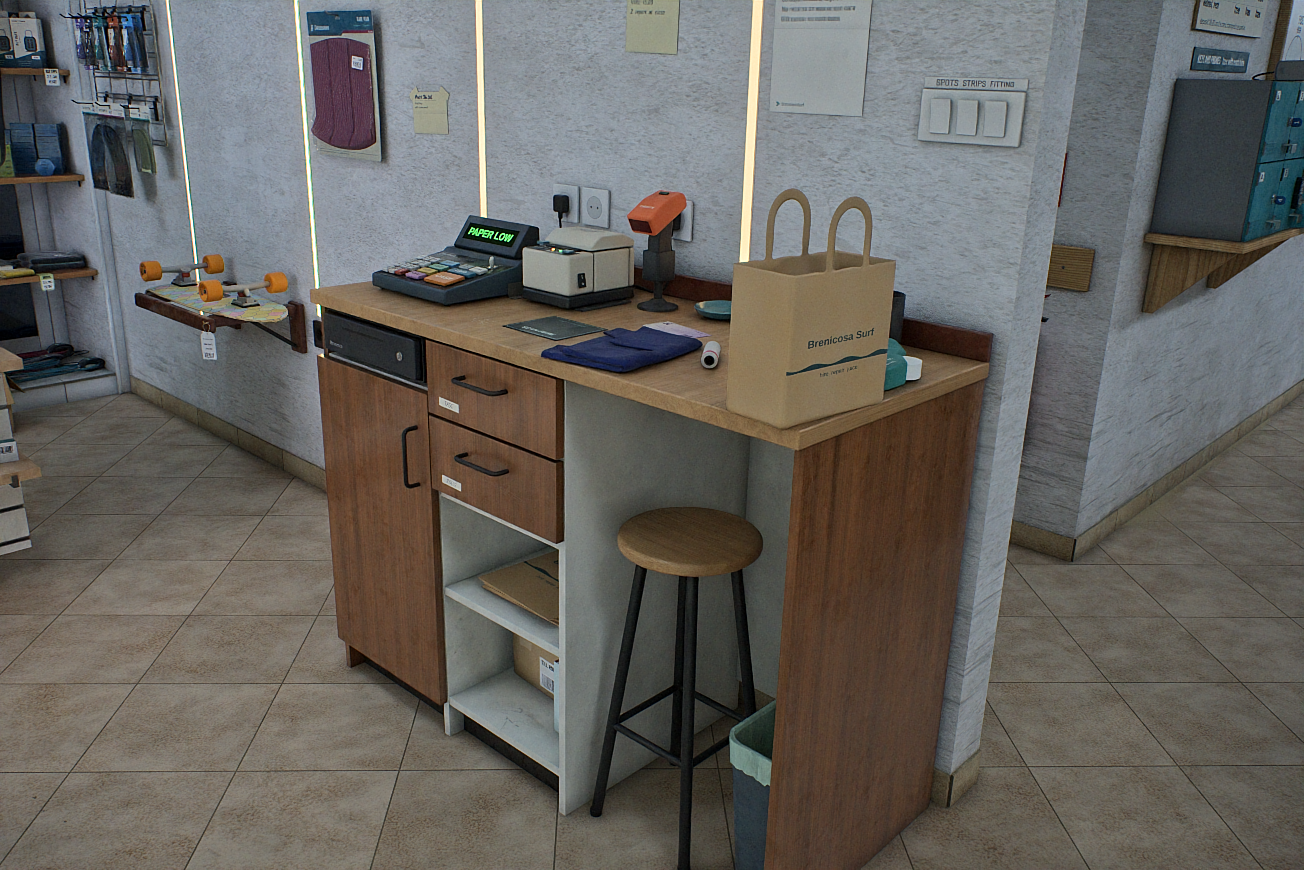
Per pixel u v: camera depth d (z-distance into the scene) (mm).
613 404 1902
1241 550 3369
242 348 3831
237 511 3440
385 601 2345
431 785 2159
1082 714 2467
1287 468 4111
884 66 1885
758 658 2359
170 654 2605
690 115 2206
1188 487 3886
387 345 2117
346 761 2225
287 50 3201
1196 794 2200
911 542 1797
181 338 4171
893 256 1954
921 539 1823
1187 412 3800
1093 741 2367
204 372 4094
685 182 2254
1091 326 3057
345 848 1979
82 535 3236
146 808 2069
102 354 4638
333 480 2387
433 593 2200
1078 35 1750
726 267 2227
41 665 2542
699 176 2224
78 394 4492
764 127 2086
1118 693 2557
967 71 1784
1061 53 1720
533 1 2446
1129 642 2792
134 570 3025
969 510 1960
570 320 2050
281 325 3596
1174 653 2745
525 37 2490
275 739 2291
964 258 1860
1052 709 2483
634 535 1894
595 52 2349
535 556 2353
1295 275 4495
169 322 4216
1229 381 4120
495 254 2303
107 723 2329
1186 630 2863
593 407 1866
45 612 2784
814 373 1475
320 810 2077
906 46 1848
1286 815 2144
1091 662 2690
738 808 1863
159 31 3739
